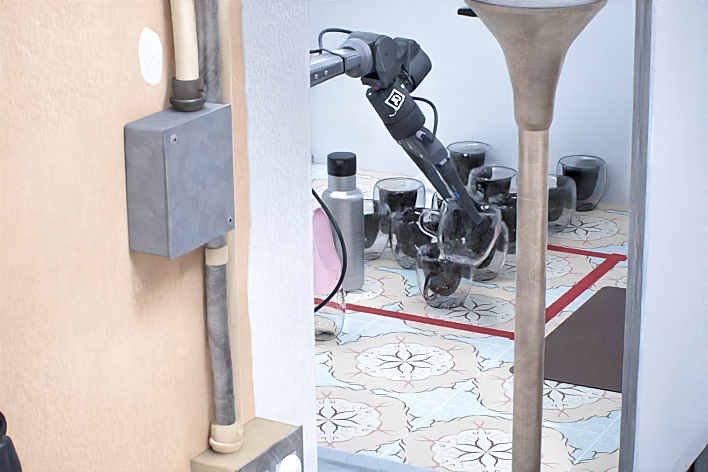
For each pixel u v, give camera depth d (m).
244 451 1.567
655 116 2.092
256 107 1.564
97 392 1.421
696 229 2.307
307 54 1.626
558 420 2.507
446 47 3.530
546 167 1.439
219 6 1.479
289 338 1.671
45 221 1.333
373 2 3.578
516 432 1.509
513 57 1.402
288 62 1.599
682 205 2.237
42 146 1.317
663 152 2.138
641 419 2.207
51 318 1.356
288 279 1.654
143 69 1.411
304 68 1.624
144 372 1.474
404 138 2.716
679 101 2.169
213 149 1.440
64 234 1.355
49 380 1.364
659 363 2.241
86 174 1.368
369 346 2.780
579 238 3.261
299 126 1.632
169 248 1.407
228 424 1.558
